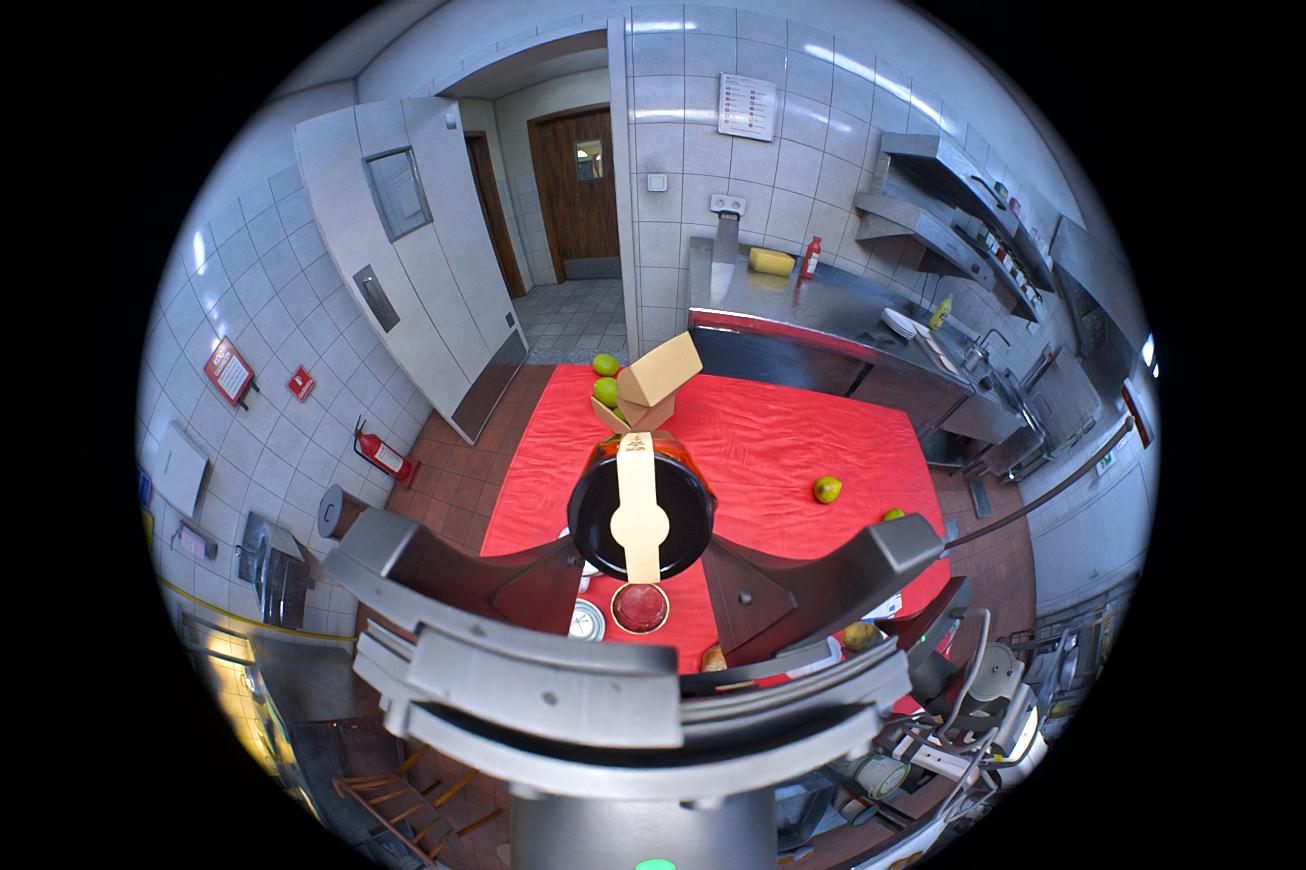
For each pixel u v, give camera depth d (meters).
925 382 0.614
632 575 0.108
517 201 1.772
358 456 0.940
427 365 0.949
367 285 0.486
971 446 1.298
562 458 0.533
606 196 1.842
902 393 0.696
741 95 0.317
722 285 0.720
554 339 2.011
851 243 0.752
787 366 0.776
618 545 0.108
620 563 0.109
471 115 0.617
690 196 0.786
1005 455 0.668
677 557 0.109
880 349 0.570
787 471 0.504
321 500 0.600
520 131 1.058
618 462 0.104
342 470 0.809
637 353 1.632
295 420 0.465
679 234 0.957
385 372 1.103
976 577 0.645
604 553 0.109
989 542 0.740
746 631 0.065
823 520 0.437
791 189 0.645
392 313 0.662
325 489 0.669
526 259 2.427
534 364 1.834
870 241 0.697
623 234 0.974
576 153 1.414
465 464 1.350
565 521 0.456
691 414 0.593
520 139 1.140
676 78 0.294
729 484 0.494
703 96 0.360
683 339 0.385
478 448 1.415
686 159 0.635
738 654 0.069
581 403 0.618
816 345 0.652
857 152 0.363
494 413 1.571
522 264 2.389
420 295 0.781
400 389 1.263
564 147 1.334
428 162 0.413
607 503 0.107
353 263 0.378
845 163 0.437
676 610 0.365
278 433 0.351
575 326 2.109
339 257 0.304
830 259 0.866
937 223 0.267
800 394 0.630
